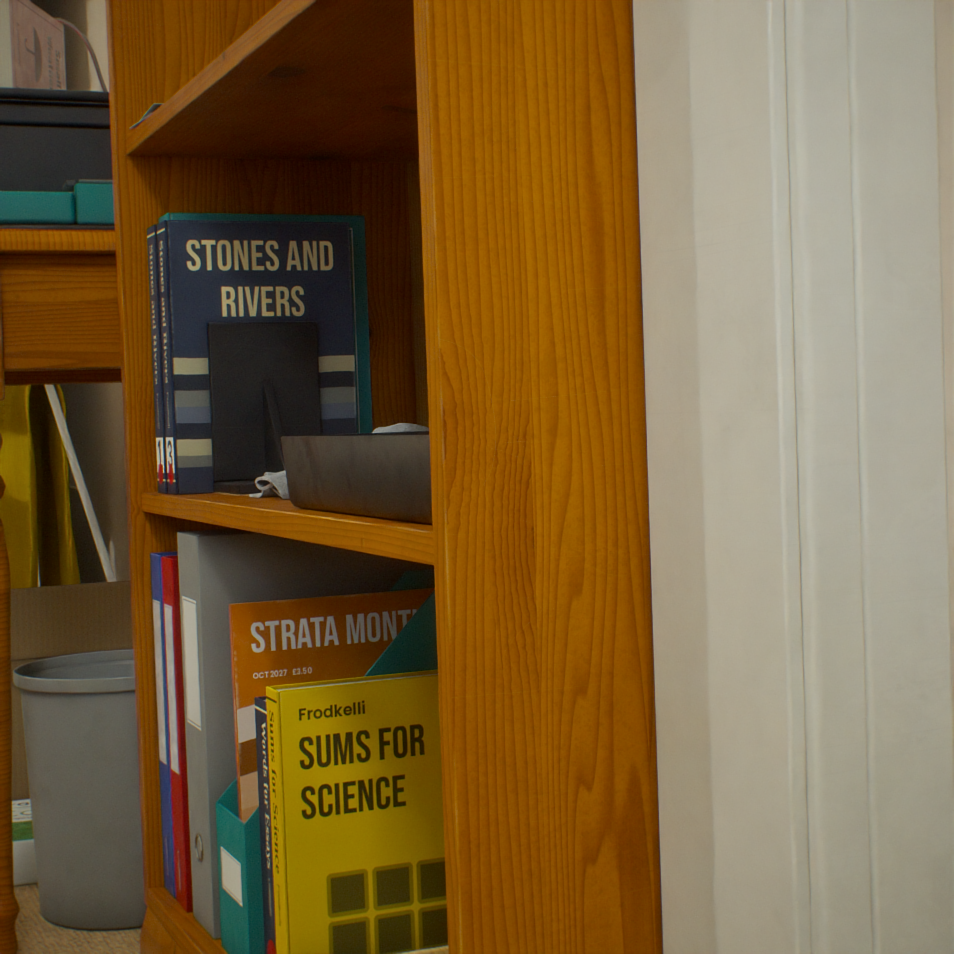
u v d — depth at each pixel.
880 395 0.707
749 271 0.724
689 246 0.770
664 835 0.819
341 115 1.361
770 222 0.707
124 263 1.524
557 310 0.831
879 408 0.707
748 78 0.718
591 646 0.842
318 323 1.487
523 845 0.830
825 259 0.700
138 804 1.667
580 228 0.835
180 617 1.453
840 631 0.707
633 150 0.846
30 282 1.563
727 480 0.749
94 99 1.715
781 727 0.718
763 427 0.720
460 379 0.811
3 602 1.551
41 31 1.804
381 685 1.238
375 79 1.223
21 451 2.806
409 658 1.329
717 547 0.760
